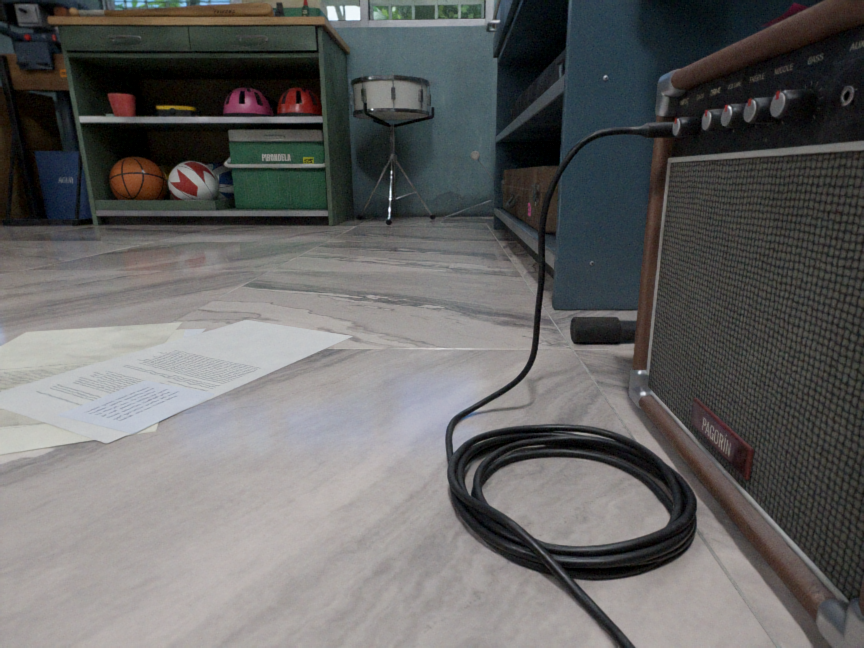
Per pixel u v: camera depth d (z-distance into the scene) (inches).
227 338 29.99
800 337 11.41
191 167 98.23
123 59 92.60
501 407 20.89
